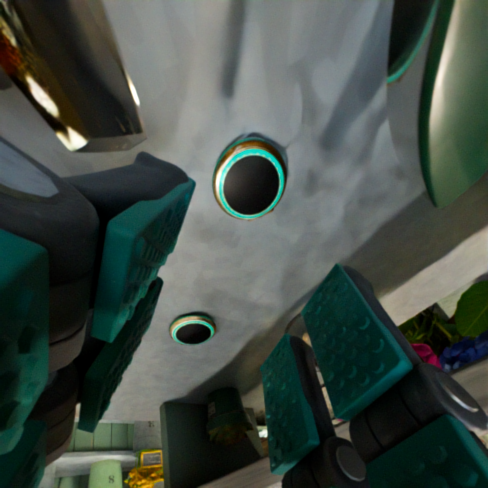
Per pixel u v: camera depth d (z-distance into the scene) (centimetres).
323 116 14.6
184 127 13.6
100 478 150.3
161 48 12.1
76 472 161.5
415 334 69.9
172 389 37.6
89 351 5.6
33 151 13.7
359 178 17.8
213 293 23.8
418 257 25.9
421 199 20.4
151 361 30.6
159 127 13.4
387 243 23.5
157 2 11.7
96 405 5.6
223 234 19.1
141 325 7.2
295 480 7.3
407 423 5.0
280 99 13.6
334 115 14.7
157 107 12.9
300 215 19.2
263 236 20.0
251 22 12.2
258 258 21.7
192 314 25.1
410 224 22.2
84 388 5.2
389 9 13.3
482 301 44.2
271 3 12.2
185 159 14.6
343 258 23.8
